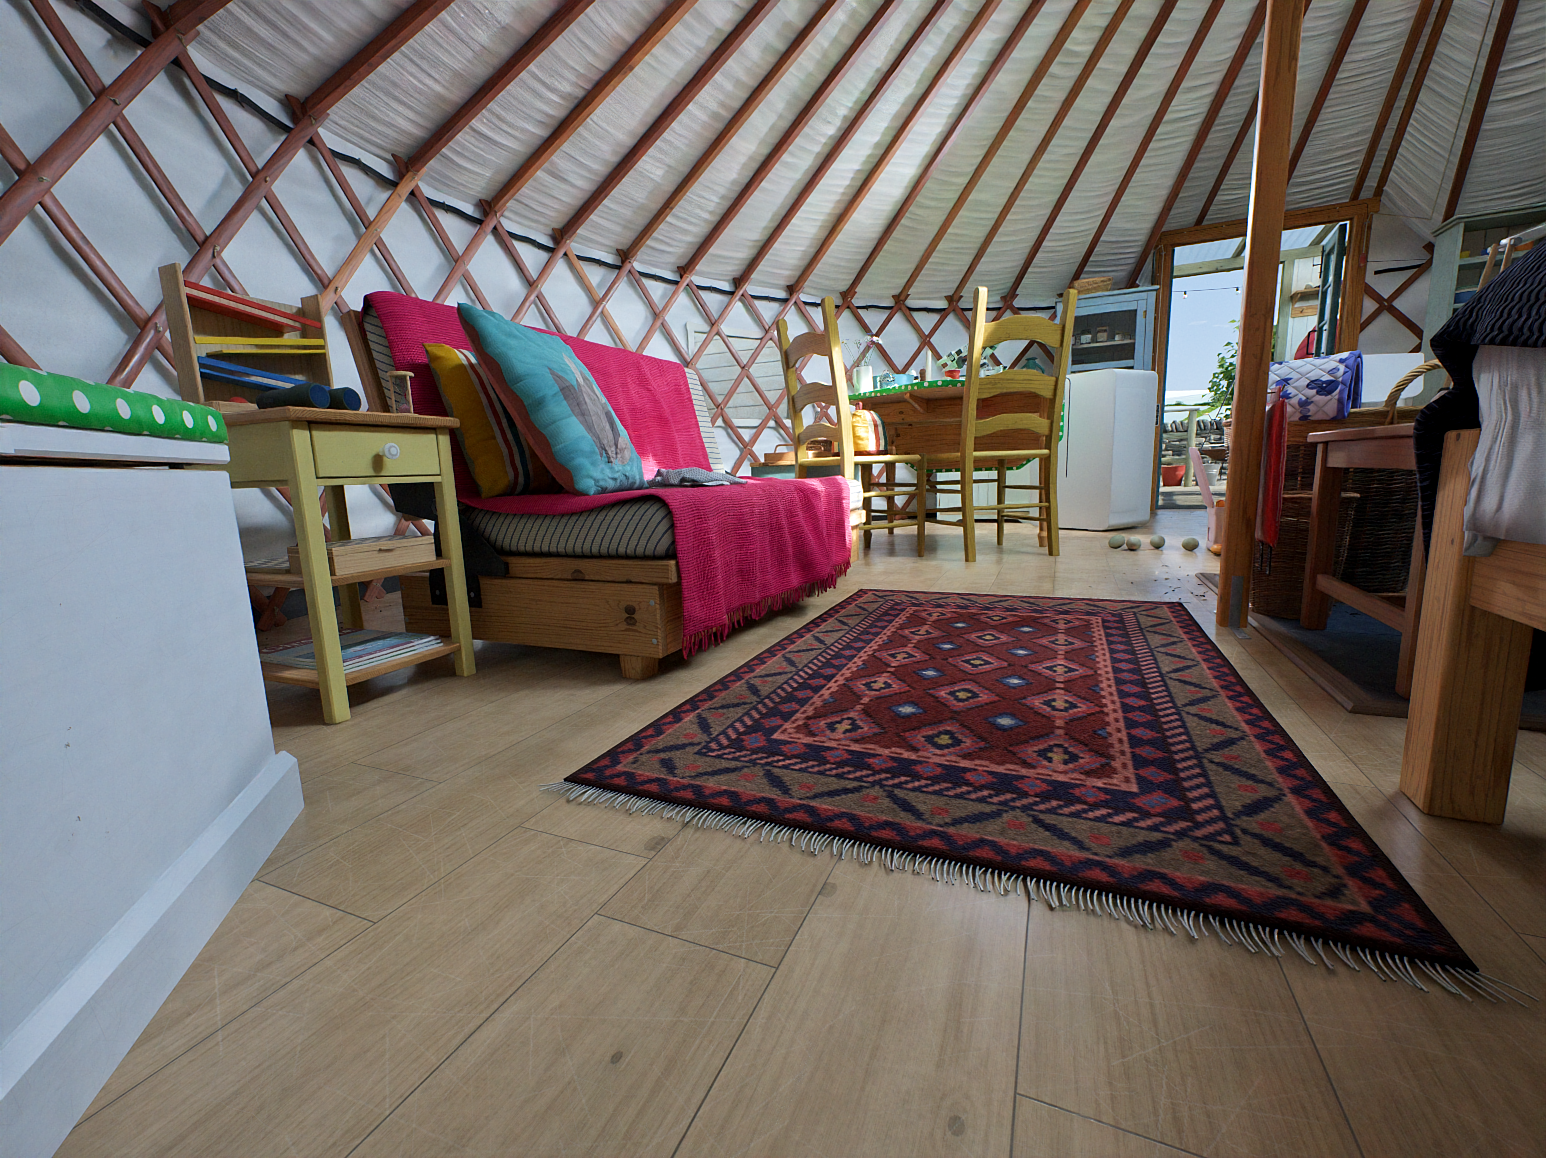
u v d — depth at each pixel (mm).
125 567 569
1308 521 1597
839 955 565
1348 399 1614
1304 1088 436
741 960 563
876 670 1325
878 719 1070
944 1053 469
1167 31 3094
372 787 908
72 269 1475
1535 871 648
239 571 776
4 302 1334
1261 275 1449
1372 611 1207
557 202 3025
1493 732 714
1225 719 1015
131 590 575
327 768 974
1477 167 3535
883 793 829
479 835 775
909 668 1331
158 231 1680
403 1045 492
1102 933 581
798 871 684
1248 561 1543
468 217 2778
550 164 2804
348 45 1981
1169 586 2090
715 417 4093
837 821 760
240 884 682
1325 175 4080
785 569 1738
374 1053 487
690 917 619
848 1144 409
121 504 572
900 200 3835
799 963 557
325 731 1120
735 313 4173
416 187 2522
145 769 572
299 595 2104
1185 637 1472
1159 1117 420
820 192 3629
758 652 1504
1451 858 672
